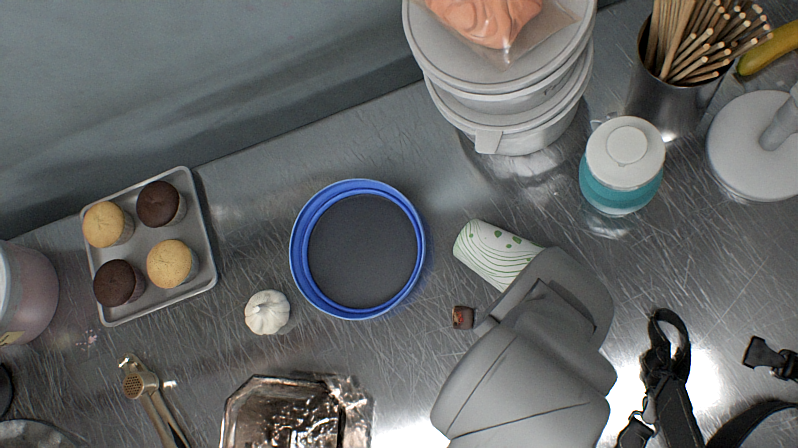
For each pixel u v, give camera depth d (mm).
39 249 1011
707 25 559
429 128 880
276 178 927
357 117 911
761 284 742
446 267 840
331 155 911
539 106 702
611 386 385
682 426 653
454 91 639
